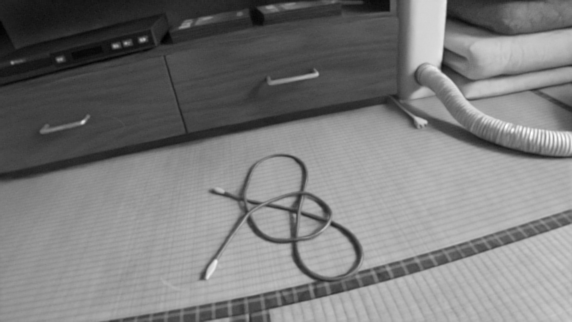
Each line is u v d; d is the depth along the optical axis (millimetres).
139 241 601
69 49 692
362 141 792
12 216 711
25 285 534
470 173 643
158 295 496
